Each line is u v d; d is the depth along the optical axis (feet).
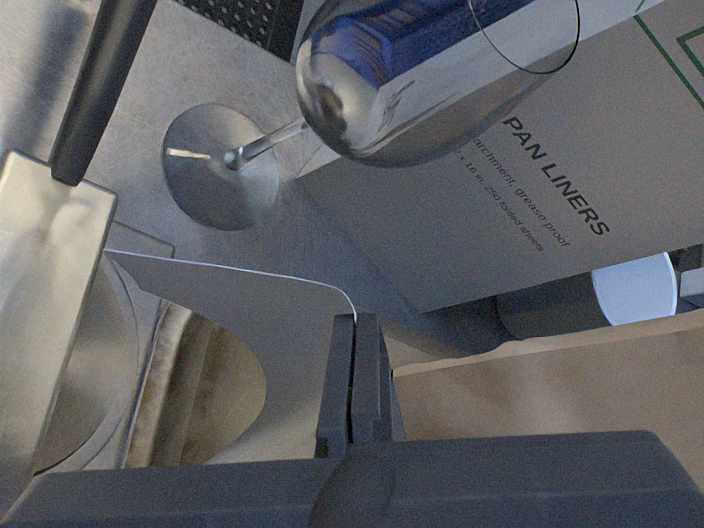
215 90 1.891
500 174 1.660
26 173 1.453
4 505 1.351
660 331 1.410
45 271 1.441
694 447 0.977
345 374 0.664
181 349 1.735
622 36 1.361
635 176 1.520
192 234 1.806
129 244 1.678
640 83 1.399
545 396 1.077
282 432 0.865
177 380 1.705
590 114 1.480
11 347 1.395
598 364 1.028
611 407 1.028
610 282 2.136
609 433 0.585
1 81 1.667
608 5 1.428
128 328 1.586
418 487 0.498
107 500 0.507
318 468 0.529
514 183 1.659
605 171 1.543
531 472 0.507
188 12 1.891
